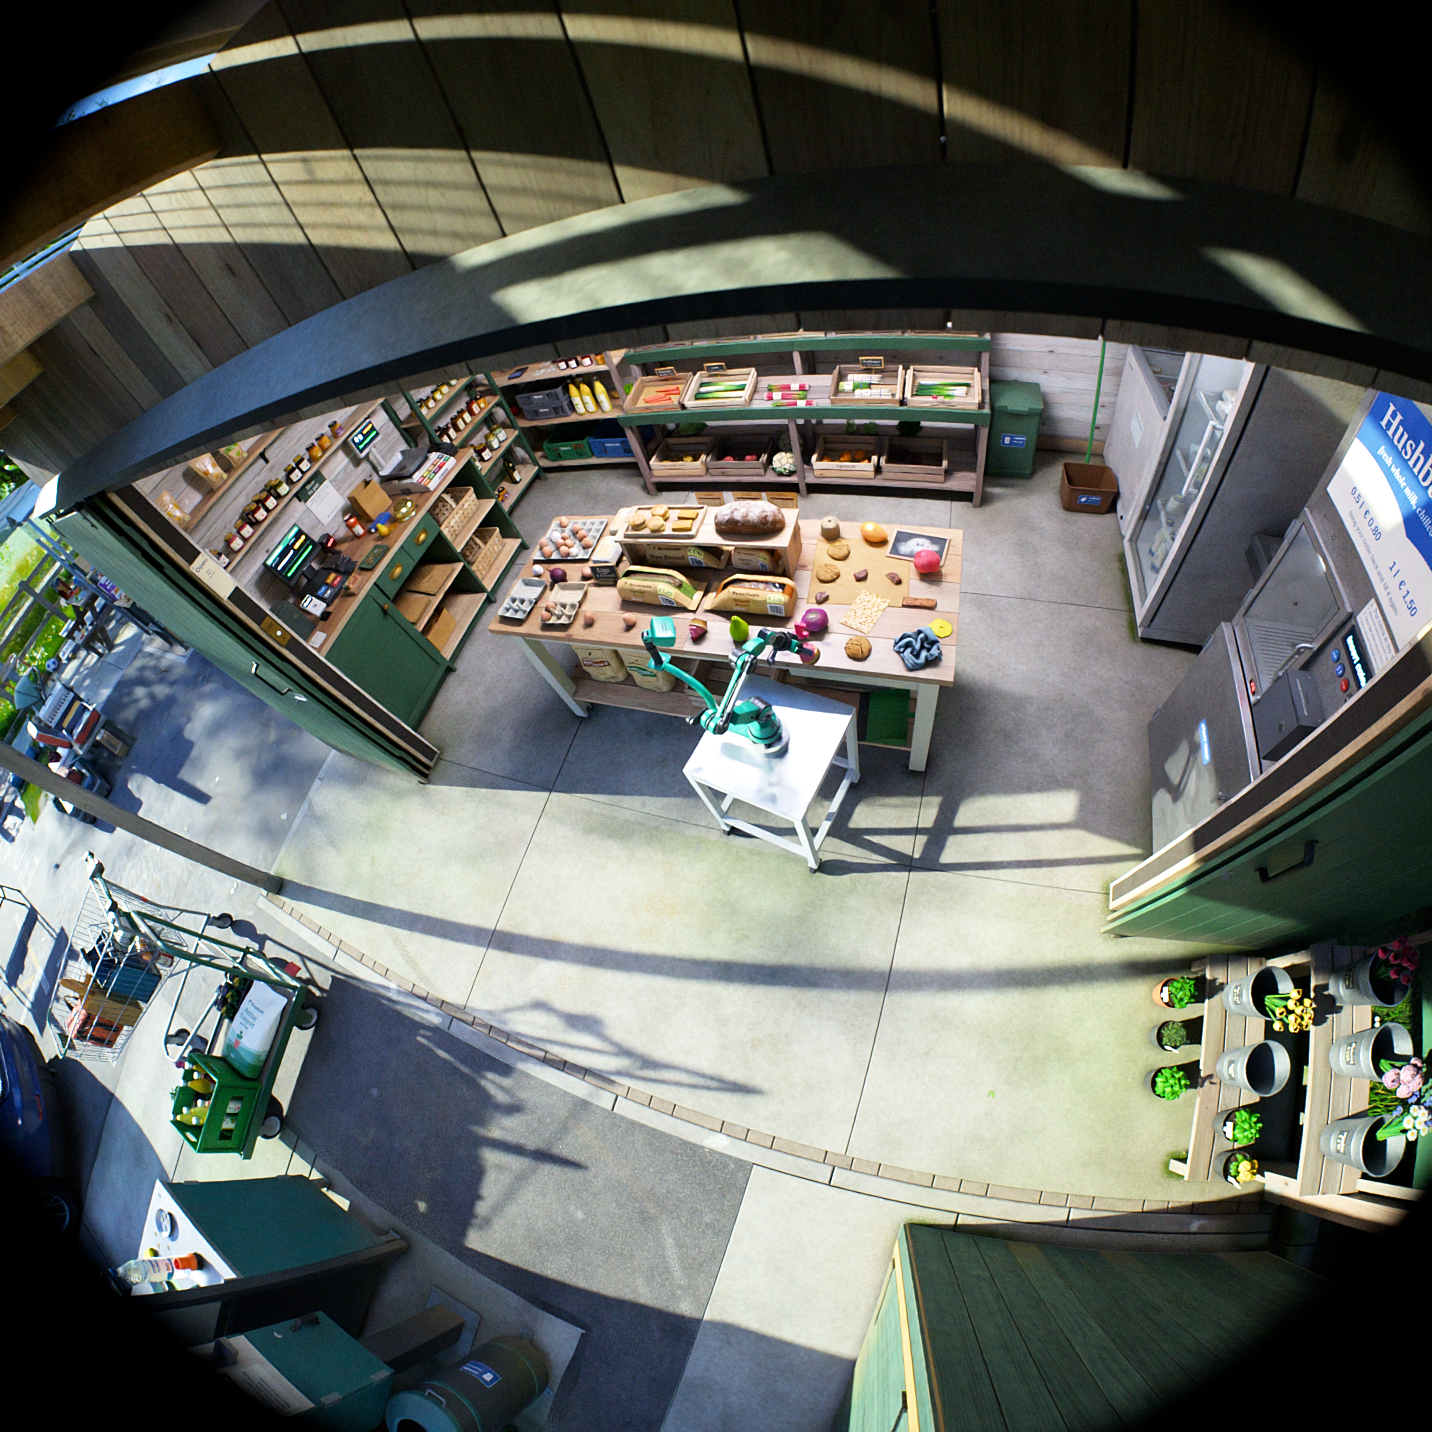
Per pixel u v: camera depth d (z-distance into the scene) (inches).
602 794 107.25
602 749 112.89
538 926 94.90
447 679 134.18
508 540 152.43
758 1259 58.82
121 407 35.28
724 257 15.83
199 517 82.05
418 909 101.18
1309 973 55.80
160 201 18.06
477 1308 57.62
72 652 232.97
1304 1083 50.01
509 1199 68.49
